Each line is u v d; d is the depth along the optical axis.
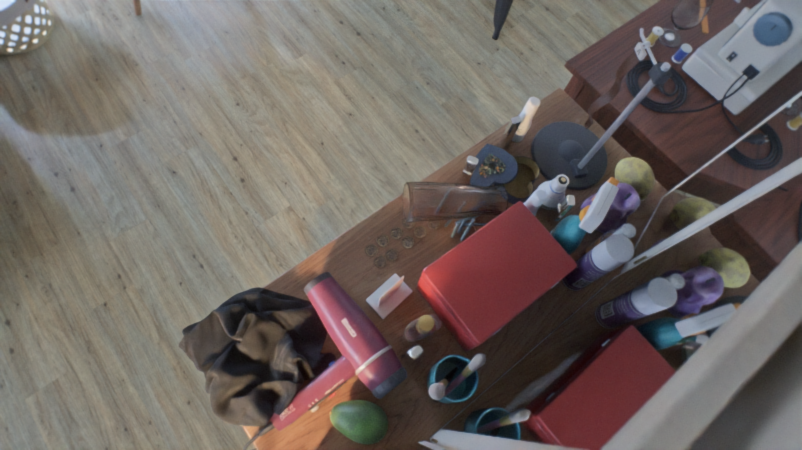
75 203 1.792
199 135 1.933
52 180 1.823
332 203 1.850
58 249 1.720
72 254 1.716
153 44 2.097
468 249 0.877
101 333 1.616
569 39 2.240
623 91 1.195
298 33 2.163
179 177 1.857
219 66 2.070
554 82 2.136
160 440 1.501
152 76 2.032
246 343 0.867
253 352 0.875
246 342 0.867
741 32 1.073
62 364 1.571
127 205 1.800
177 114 1.966
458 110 2.048
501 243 0.885
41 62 2.031
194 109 1.979
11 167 1.834
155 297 1.674
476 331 0.820
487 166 1.047
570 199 0.939
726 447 0.290
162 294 1.680
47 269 1.690
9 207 1.771
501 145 1.086
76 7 2.157
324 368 0.884
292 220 1.814
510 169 1.023
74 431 1.496
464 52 2.173
